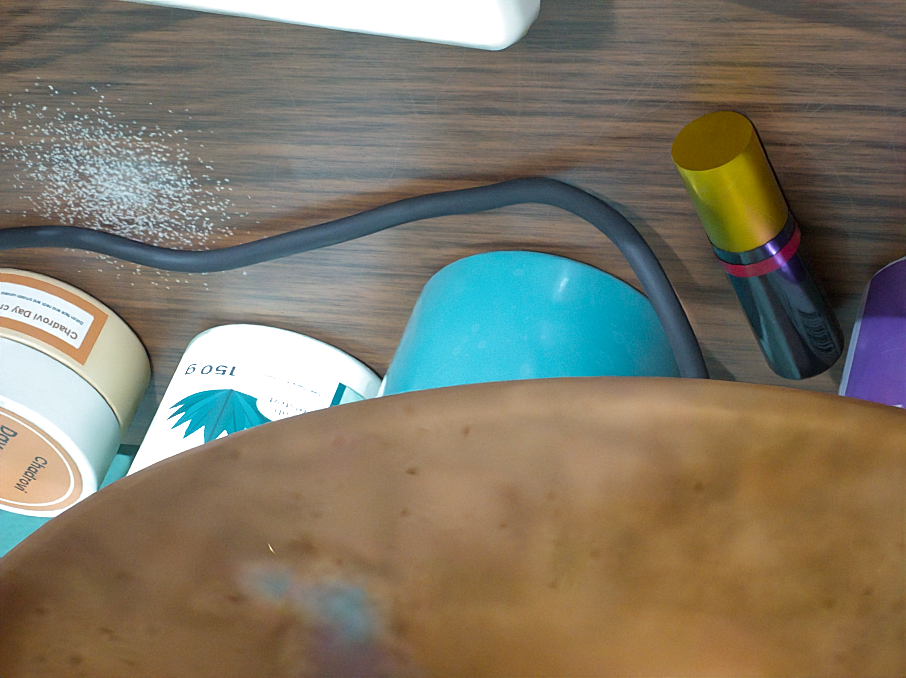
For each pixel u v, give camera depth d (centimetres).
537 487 11.6
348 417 11.8
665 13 44.4
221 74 50.2
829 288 49.8
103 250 56.4
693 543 11.2
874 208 47.2
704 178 45.1
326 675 10.4
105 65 51.2
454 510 11.4
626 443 11.7
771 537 11.1
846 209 47.5
